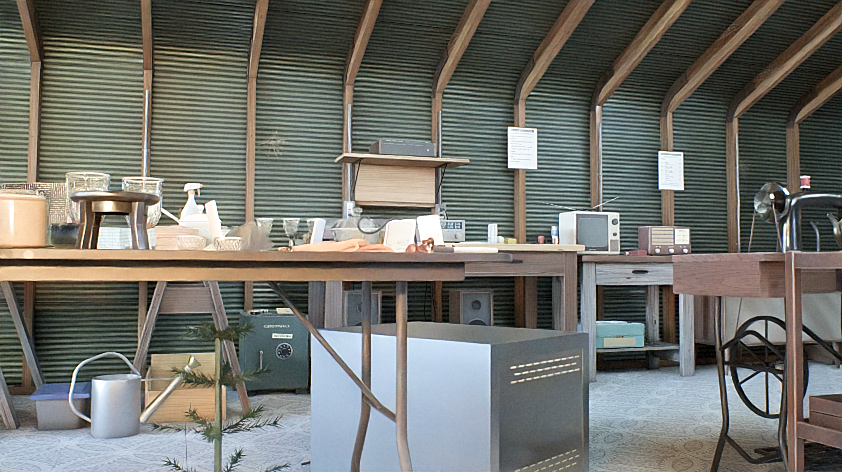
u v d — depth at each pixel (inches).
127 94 174.18
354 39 178.98
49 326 166.64
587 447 97.03
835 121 241.73
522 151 201.82
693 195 223.44
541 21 182.76
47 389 129.90
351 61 181.66
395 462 90.66
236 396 162.14
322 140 188.34
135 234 49.75
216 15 167.28
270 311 182.36
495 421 82.16
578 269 189.06
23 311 165.11
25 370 161.32
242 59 180.62
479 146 202.13
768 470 102.17
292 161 185.94
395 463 90.66
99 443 117.22
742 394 96.44
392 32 180.16
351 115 187.37
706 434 125.10
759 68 212.87
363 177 186.62
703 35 195.40
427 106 197.97
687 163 223.54
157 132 175.87
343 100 189.72
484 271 169.96
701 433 125.89
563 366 93.24
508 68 199.25
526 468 86.50
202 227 71.43
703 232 224.04
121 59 173.02
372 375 93.88
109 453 110.94
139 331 169.20
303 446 116.66
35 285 165.29
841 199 96.58
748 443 118.33
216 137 180.34
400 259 52.65
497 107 204.46
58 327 167.27
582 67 202.96
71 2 158.30
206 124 179.52
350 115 186.48
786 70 205.03
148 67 171.57
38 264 47.55
